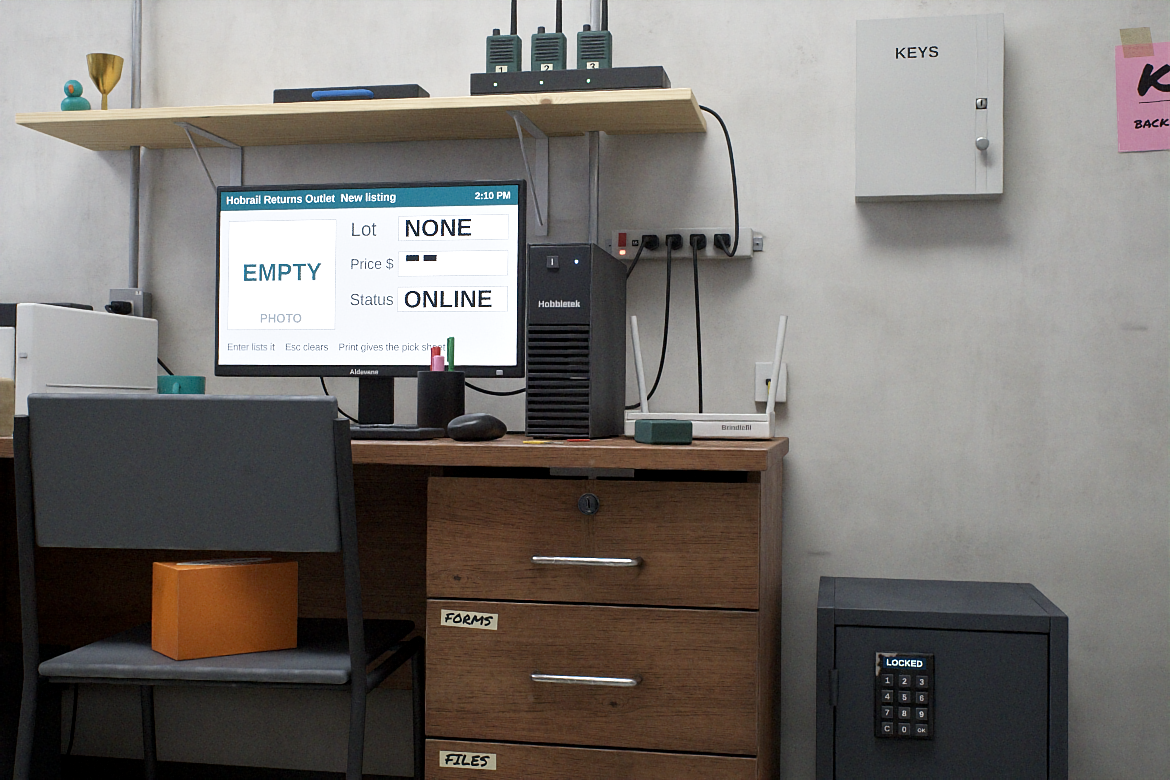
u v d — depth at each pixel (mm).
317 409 1617
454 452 1662
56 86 2574
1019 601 1980
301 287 2193
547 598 1659
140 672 1679
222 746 2488
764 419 1941
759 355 2306
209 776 2488
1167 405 2178
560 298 1920
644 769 1633
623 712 1639
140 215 2536
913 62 2197
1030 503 2217
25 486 1658
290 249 2197
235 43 2503
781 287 2301
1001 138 2169
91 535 1666
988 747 1862
